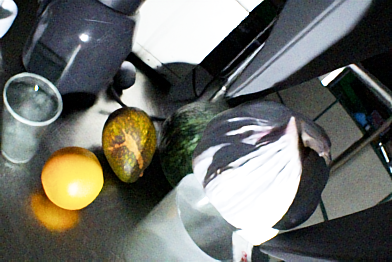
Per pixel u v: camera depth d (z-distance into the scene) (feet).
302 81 0.278
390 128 10.806
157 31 1.707
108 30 0.931
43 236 0.656
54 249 0.656
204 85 2.564
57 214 0.749
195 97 2.210
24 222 0.632
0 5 0.863
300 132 0.227
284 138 0.230
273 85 0.268
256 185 0.224
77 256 0.701
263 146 0.230
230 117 0.264
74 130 1.047
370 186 4.332
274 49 0.205
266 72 0.228
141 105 1.552
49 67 0.932
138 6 0.995
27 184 0.725
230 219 0.249
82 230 0.784
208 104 1.301
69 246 0.705
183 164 1.061
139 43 1.765
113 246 0.831
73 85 1.023
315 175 0.236
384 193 3.898
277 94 10.309
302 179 0.224
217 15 1.610
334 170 5.427
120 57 1.083
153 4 1.599
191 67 1.837
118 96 1.440
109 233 0.858
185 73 1.866
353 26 0.168
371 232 0.170
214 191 0.248
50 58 0.910
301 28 0.174
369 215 0.211
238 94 0.272
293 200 0.227
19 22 1.135
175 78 1.895
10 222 0.591
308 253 0.191
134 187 1.103
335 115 6.657
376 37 0.194
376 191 4.116
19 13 1.172
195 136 1.083
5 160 0.702
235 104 12.661
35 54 0.913
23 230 0.612
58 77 0.966
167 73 1.878
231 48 23.163
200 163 0.266
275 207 0.222
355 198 4.517
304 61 0.222
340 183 5.149
